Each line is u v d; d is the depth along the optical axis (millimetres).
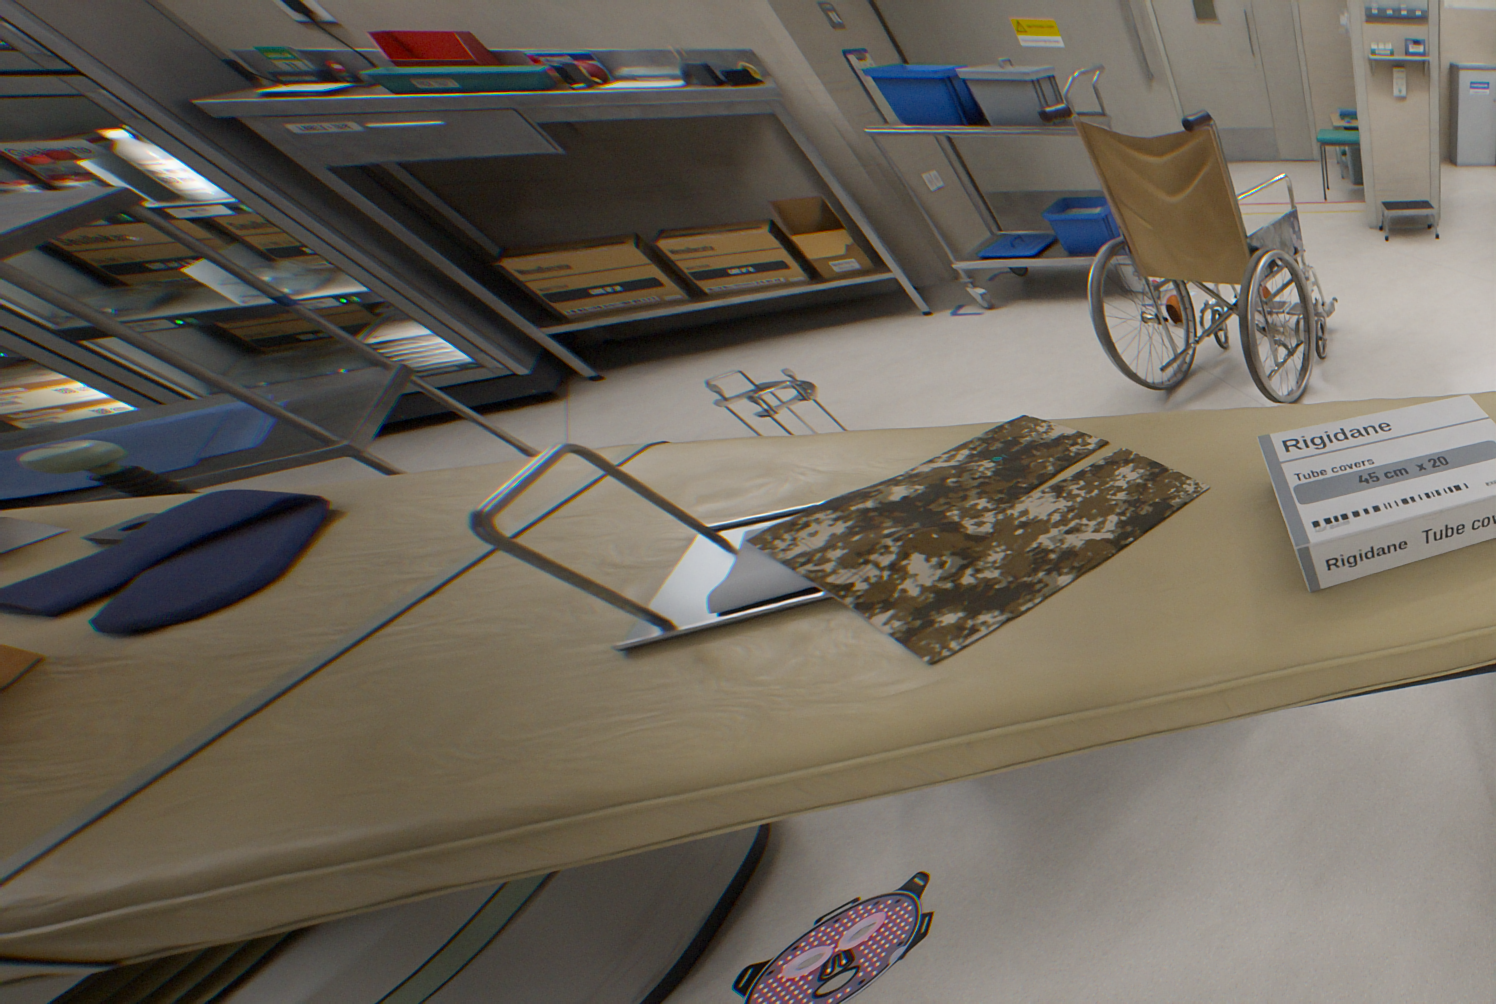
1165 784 1162
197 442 1241
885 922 973
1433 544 482
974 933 967
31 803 318
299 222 1668
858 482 549
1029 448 595
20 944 286
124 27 1530
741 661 399
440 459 1884
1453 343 2784
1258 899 1016
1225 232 1870
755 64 2388
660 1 2182
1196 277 2009
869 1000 898
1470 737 1257
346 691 373
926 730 367
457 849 316
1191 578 468
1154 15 5045
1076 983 921
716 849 954
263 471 1212
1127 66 3246
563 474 545
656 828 351
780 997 897
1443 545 489
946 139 3333
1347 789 1165
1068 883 1026
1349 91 5757
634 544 479
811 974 919
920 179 3060
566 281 2155
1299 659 418
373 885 323
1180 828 1100
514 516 500
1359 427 539
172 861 299
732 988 905
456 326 1929
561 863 351
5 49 1344
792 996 898
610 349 2490
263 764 337
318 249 1707
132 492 558
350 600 428
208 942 320
